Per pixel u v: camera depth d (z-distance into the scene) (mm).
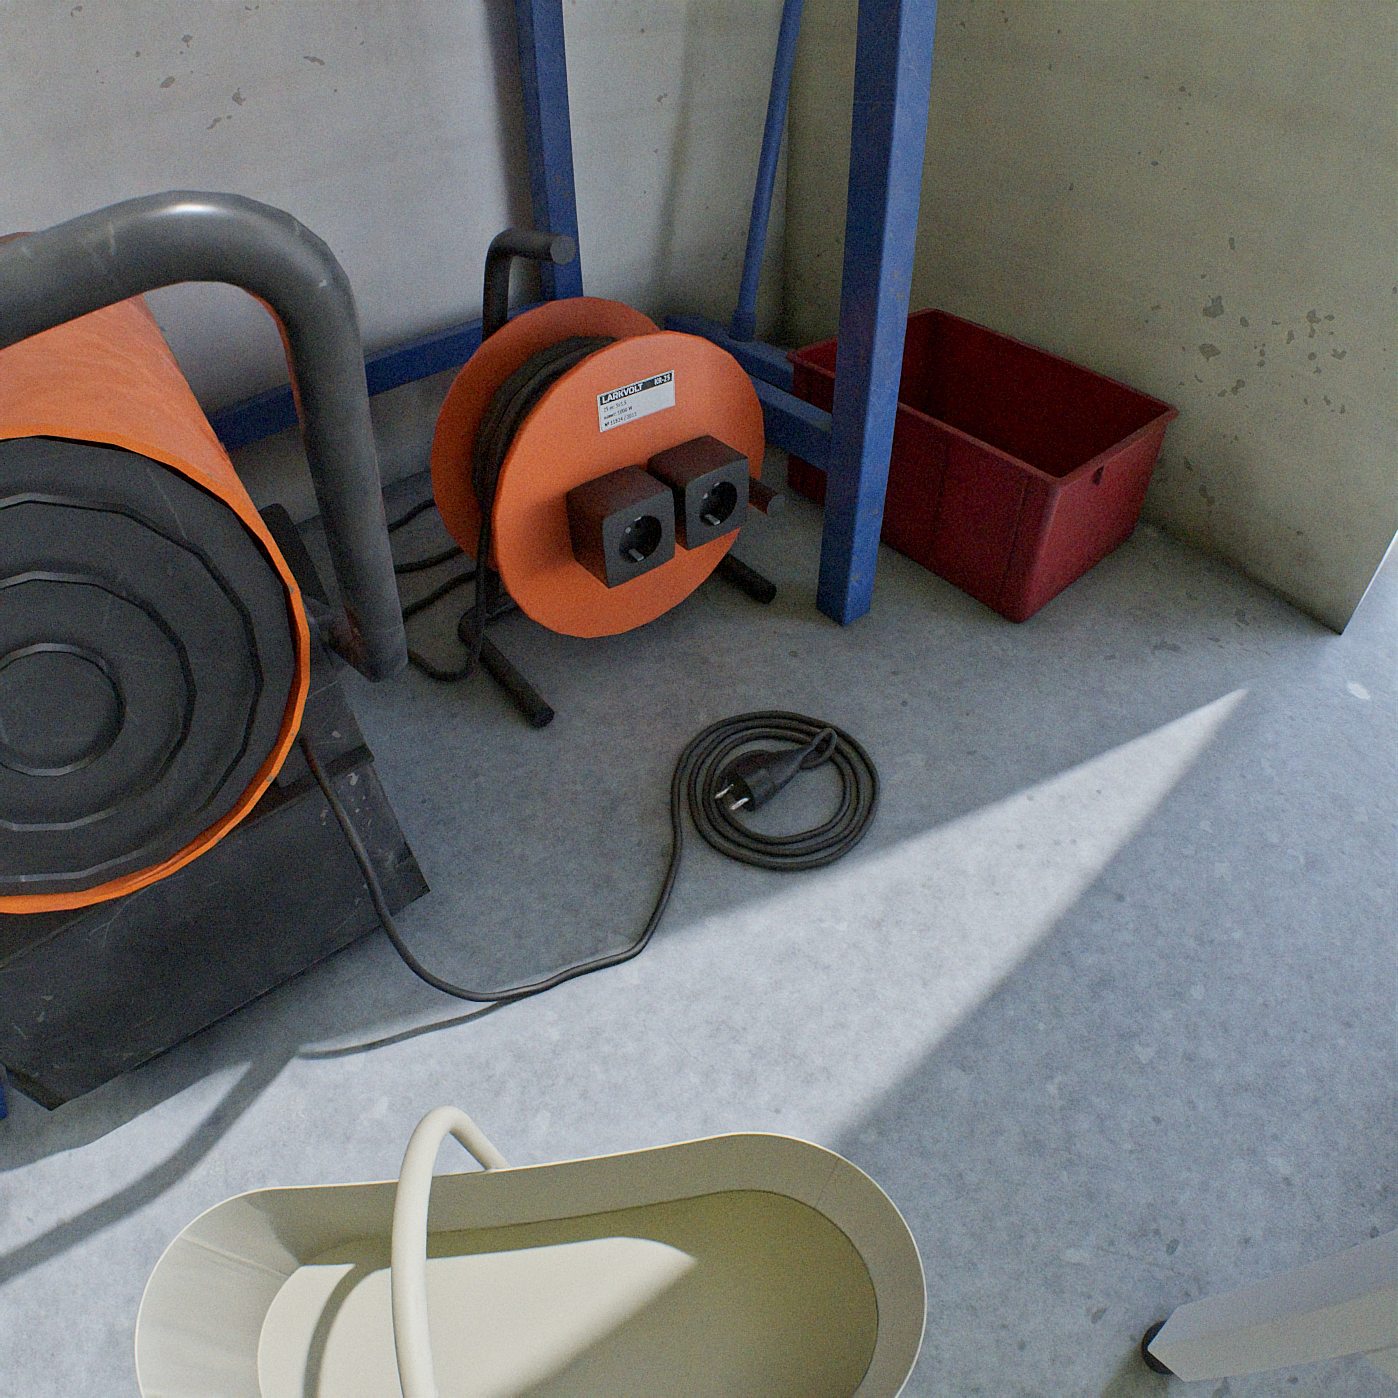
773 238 1210
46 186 581
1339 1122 438
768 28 986
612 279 1075
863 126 522
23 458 227
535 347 661
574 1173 355
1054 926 571
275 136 704
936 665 774
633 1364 364
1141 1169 436
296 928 452
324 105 718
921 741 705
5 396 235
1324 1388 315
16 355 271
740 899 595
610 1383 356
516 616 828
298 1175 435
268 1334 356
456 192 869
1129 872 601
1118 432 890
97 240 135
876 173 535
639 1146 463
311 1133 456
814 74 1021
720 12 930
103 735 294
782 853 618
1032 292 943
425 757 693
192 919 395
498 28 781
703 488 643
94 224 135
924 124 521
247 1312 347
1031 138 838
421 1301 192
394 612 304
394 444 1000
